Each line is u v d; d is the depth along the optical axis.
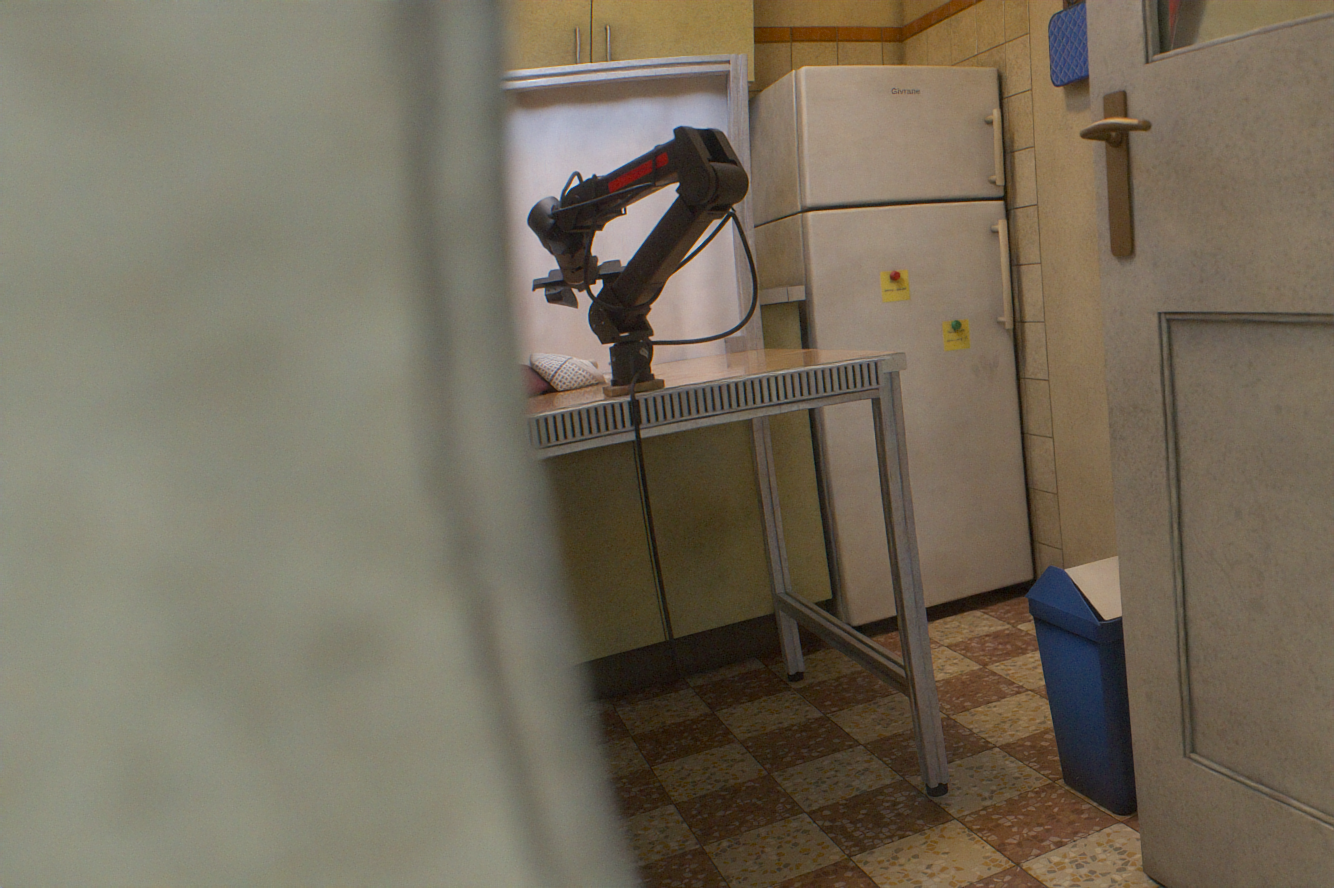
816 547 2.551
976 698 2.266
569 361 1.637
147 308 0.073
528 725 0.123
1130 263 1.276
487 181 0.164
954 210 2.578
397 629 0.098
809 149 2.293
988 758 1.981
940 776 1.838
